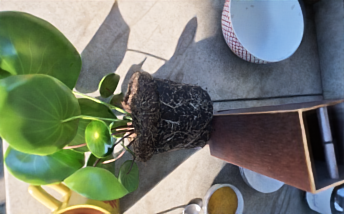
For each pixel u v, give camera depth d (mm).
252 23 384
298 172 143
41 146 175
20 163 205
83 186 173
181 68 343
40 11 285
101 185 176
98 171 184
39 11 285
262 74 393
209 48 361
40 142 173
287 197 393
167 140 228
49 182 204
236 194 330
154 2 336
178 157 332
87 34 302
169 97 228
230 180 358
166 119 220
